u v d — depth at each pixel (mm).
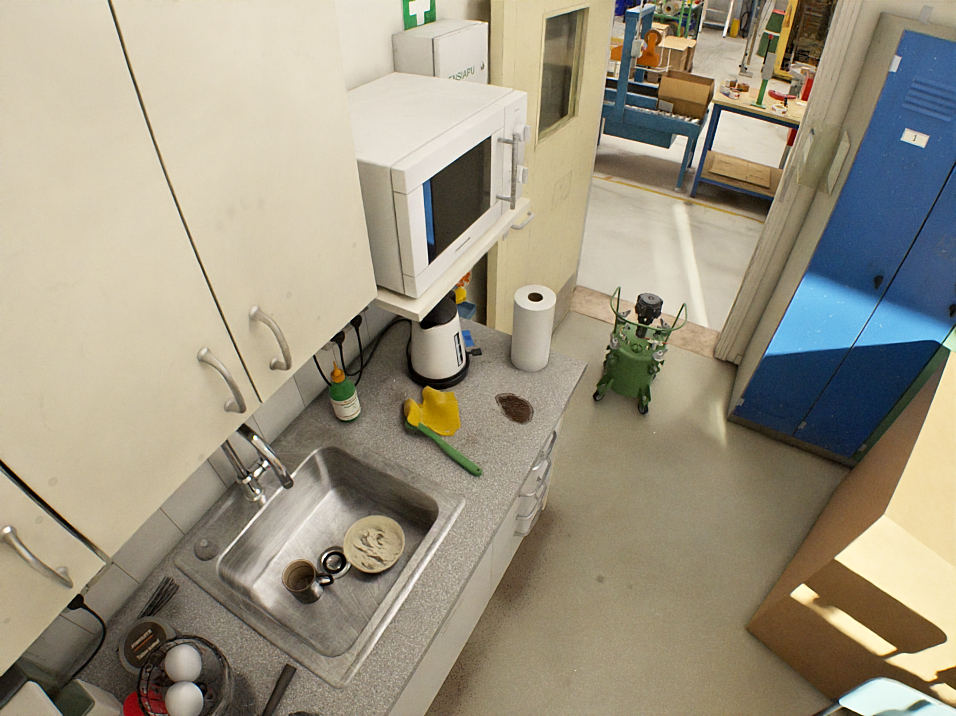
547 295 1353
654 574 1924
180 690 692
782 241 2202
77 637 866
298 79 591
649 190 4226
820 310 1820
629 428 2445
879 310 1687
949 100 1177
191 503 1087
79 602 774
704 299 3162
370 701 865
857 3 1462
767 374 2125
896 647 1202
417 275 904
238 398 637
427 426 1297
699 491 2187
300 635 1100
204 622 955
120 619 941
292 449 1274
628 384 2421
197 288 573
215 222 564
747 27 9968
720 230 3780
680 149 4915
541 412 1365
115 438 529
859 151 1413
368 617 1137
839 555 1261
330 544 1269
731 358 2749
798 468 2252
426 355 1357
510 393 1412
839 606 1329
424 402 1365
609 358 2367
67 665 853
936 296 1534
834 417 2071
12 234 363
